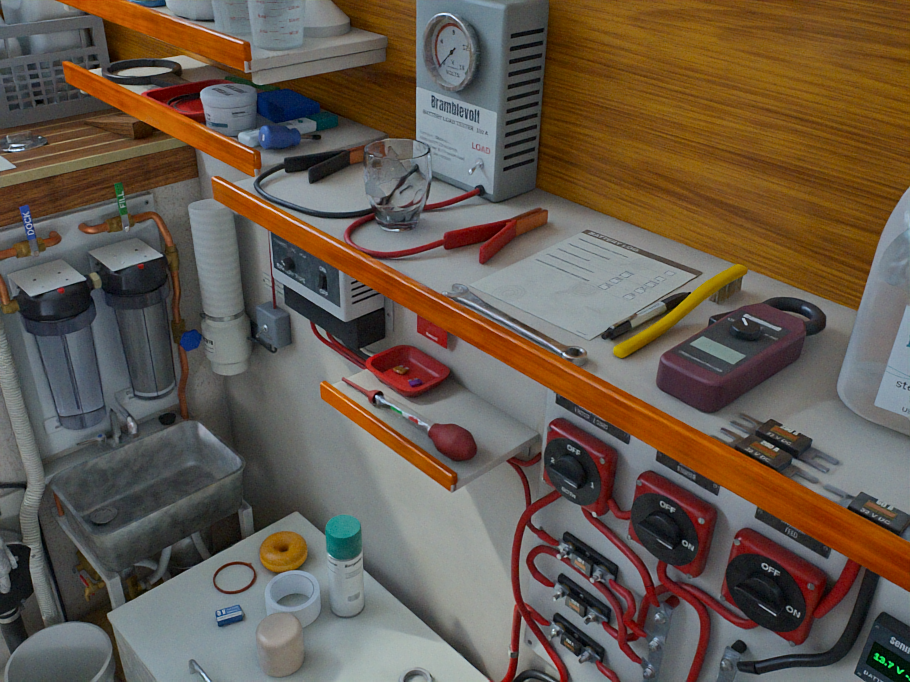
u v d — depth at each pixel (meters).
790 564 0.989
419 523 1.635
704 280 0.915
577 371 0.733
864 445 0.681
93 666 1.878
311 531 1.847
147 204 1.748
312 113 1.333
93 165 1.650
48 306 1.559
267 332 1.748
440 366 1.397
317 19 1.218
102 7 1.345
